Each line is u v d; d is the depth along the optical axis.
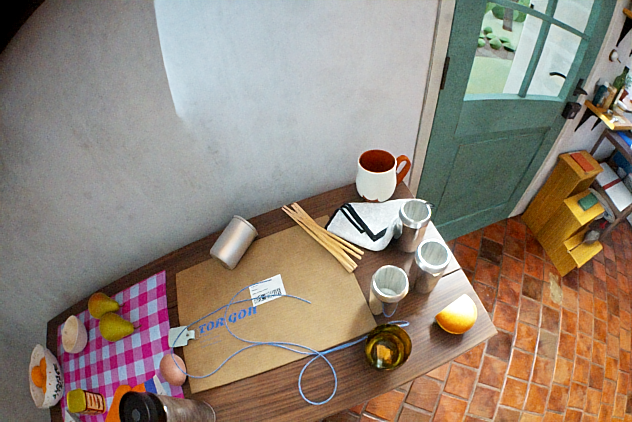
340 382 0.462
